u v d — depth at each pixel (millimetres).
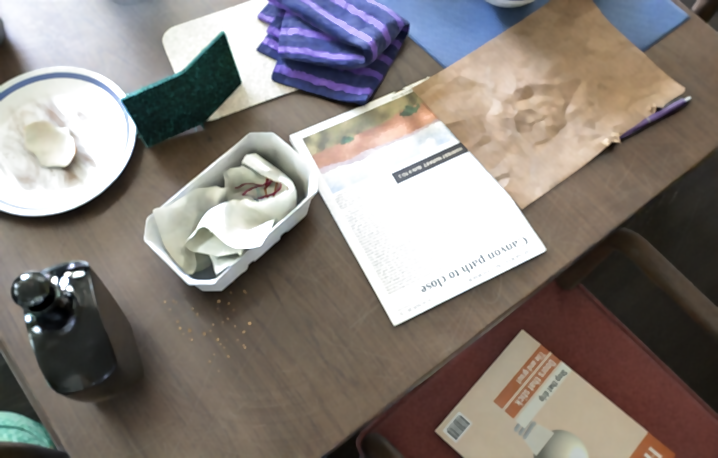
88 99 933
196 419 777
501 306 826
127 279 841
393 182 886
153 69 961
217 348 808
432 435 1050
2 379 1553
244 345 809
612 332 1113
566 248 855
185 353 806
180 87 857
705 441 1043
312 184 824
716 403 1526
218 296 833
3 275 844
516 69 955
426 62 964
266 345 809
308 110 934
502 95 939
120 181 893
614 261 1657
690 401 1068
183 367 799
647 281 1637
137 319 822
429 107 928
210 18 991
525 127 919
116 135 910
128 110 849
